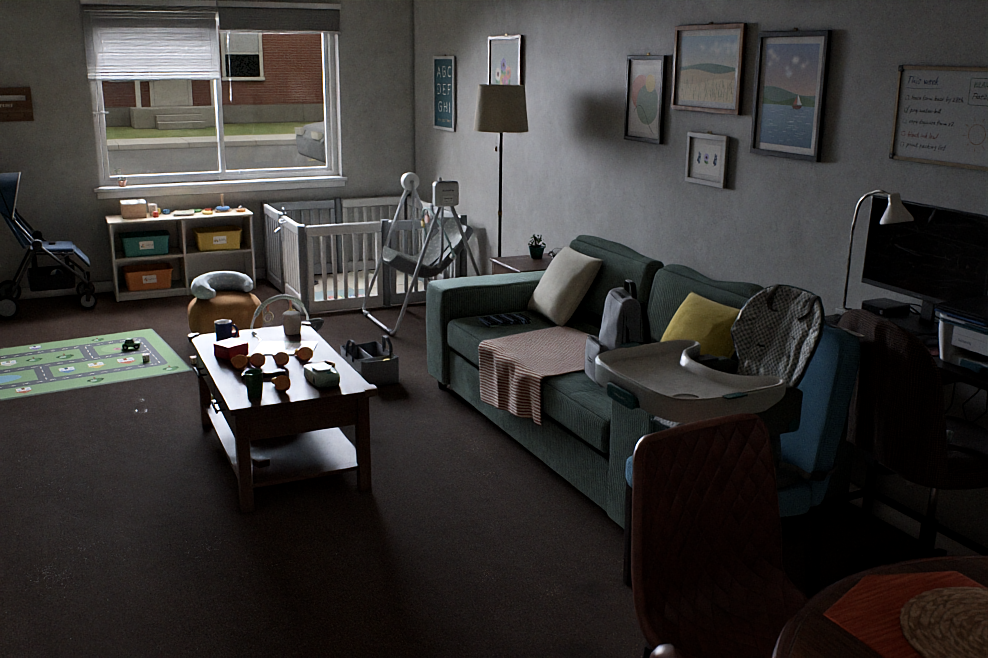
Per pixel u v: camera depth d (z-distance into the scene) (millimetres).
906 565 1911
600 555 3452
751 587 2316
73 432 4524
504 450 4383
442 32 7267
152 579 3247
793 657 1608
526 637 2950
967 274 3038
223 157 7519
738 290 3884
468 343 4649
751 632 2194
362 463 3908
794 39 3881
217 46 7288
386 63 7788
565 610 3099
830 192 3812
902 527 3633
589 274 4723
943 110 3268
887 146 3521
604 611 3095
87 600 3109
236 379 3933
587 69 5407
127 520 3663
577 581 3276
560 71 5689
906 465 2774
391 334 6173
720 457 2264
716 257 4529
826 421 2879
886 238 3347
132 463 4186
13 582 3204
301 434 4233
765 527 2329
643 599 2141
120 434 4509
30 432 4514
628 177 5146
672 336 3943
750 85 4176
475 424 4695
